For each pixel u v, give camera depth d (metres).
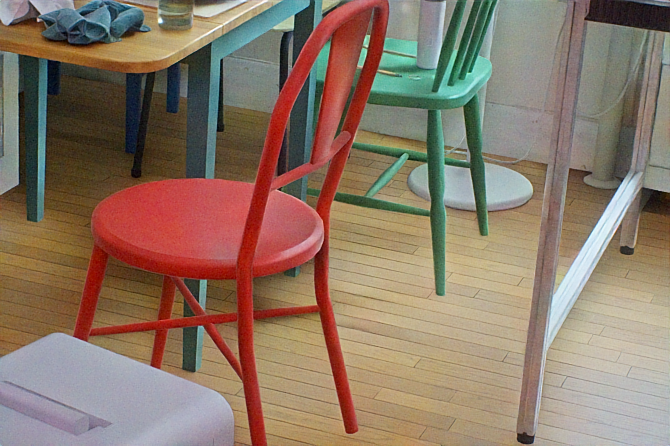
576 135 4.857
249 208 2.929
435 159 3.972
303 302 3.964
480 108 4.602
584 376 3.716
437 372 3.687
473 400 3.582
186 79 5.223
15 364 2.514
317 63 3.927
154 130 4.958
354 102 3.168
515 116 4.902
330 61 2.903
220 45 3.388
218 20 3.277
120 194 3.249
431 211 4.006
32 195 4.266
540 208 4.598
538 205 4.617
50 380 2.476
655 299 4.109
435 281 4.045
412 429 3.453
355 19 2.932
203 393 2.470
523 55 4.844
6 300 3.872
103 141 4.847
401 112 5.016
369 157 4.871
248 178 4.660
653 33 4.141
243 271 2.980
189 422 2.410
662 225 4.543
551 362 3.767
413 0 4.903
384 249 4.277
